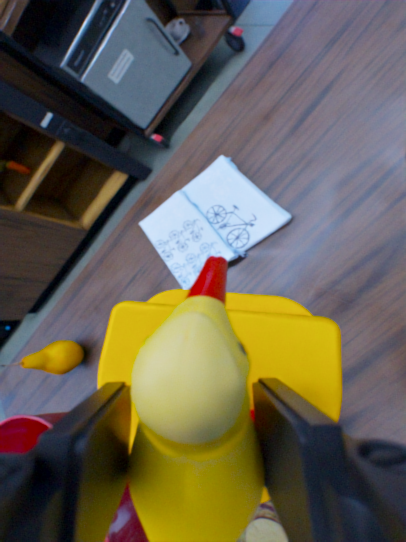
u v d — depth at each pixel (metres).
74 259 1.888
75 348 0.489
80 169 1.893
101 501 0.053
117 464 0.064
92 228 1.790
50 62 1.192
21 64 1.340
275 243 0.358
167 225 0.448
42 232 1.528
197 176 0.456
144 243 0.489
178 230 0.434
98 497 0.052
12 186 1.499
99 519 0.052
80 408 0.057
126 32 1.148
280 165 0.378
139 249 0.493
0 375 0.661
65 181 1.892
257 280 0.360
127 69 1.240
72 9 1.172
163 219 0.456
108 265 0.530
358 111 0.337
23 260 1.584
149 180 1.663
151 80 1.329
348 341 0.291
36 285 1.771
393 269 0.283
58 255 1.704
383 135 0.316
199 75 1.628
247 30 1.495
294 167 0.367
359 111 0.337
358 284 0.297
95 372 0.487
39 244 1.571
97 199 1.705
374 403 0.268
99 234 1.817
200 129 0.477
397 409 0.258
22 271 1.633
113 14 1.111
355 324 0.291
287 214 0.348
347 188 0.325
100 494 0.053
